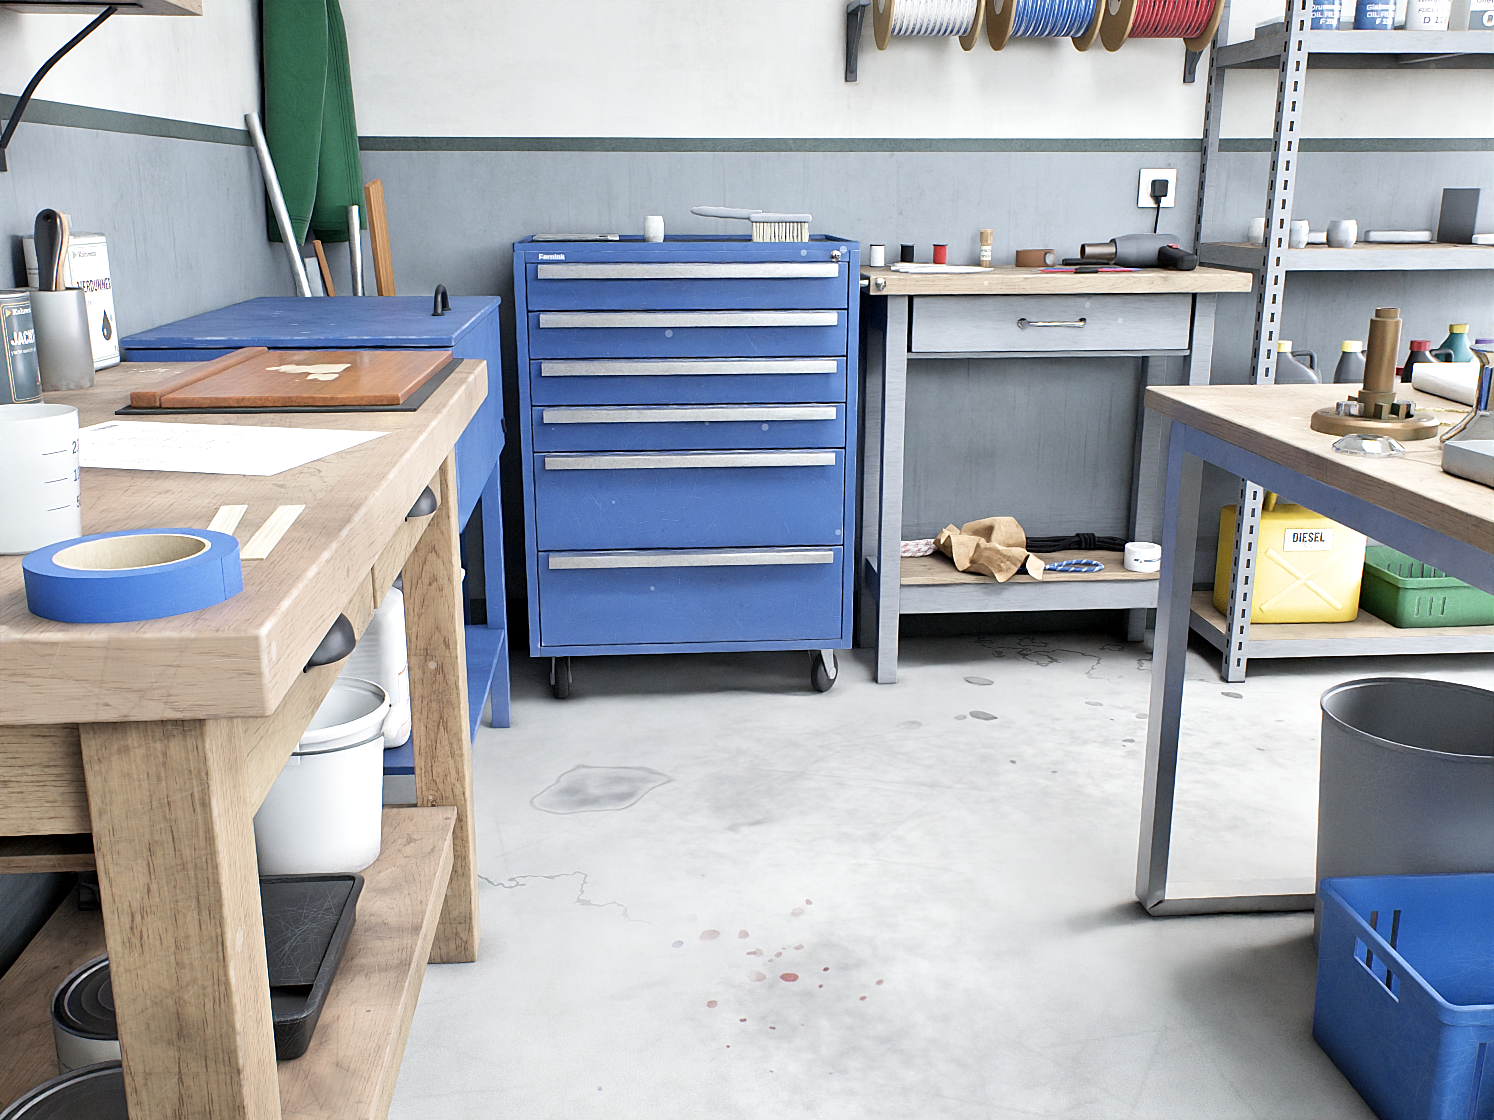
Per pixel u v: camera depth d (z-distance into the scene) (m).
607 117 3.093
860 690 3.086
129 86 2.115
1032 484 3.390
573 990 1.935
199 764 0.786
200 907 0.808
